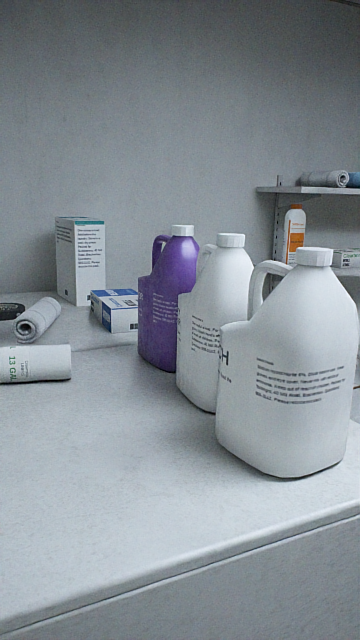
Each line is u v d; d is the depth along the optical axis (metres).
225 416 0.681
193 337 0.814
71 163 1.745
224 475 0.637
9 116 1.626
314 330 0.581
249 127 2.013
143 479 0.623
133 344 1.204
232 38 1.894
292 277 0.608
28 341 1.154
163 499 0.584
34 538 0.513
